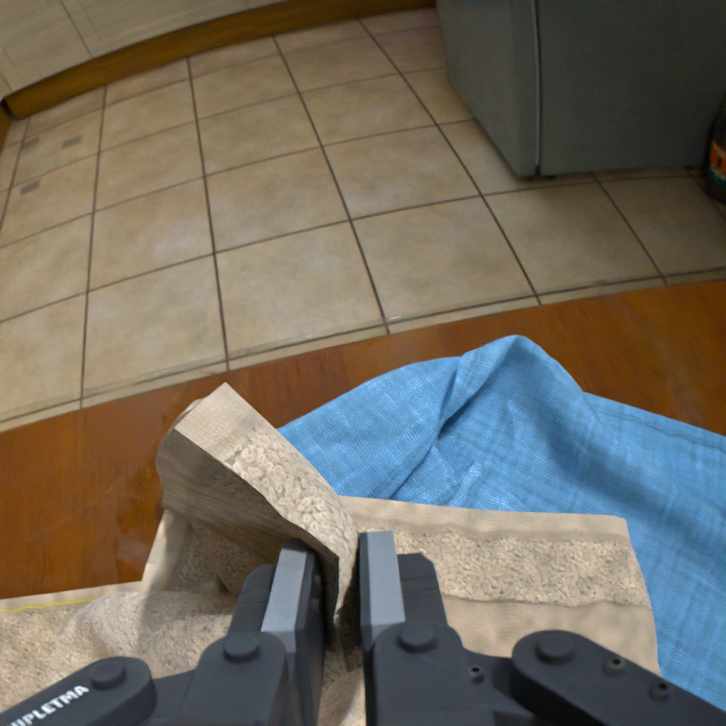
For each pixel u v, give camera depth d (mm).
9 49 1857
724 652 182
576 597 196
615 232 1099
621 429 238
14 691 284
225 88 1797
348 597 113
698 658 187
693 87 840
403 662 76
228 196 1526
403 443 262
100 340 1442
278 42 1860
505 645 203
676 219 1052
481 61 1103
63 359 1458
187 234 1508
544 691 64
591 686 61
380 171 1396
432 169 1345
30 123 2140
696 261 995
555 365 235
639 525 218
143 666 88
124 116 1910
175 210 1568
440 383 263
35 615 298
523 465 249
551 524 208
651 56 812
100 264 1569
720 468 211
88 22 1790
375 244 1297
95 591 292
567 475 239
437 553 221
